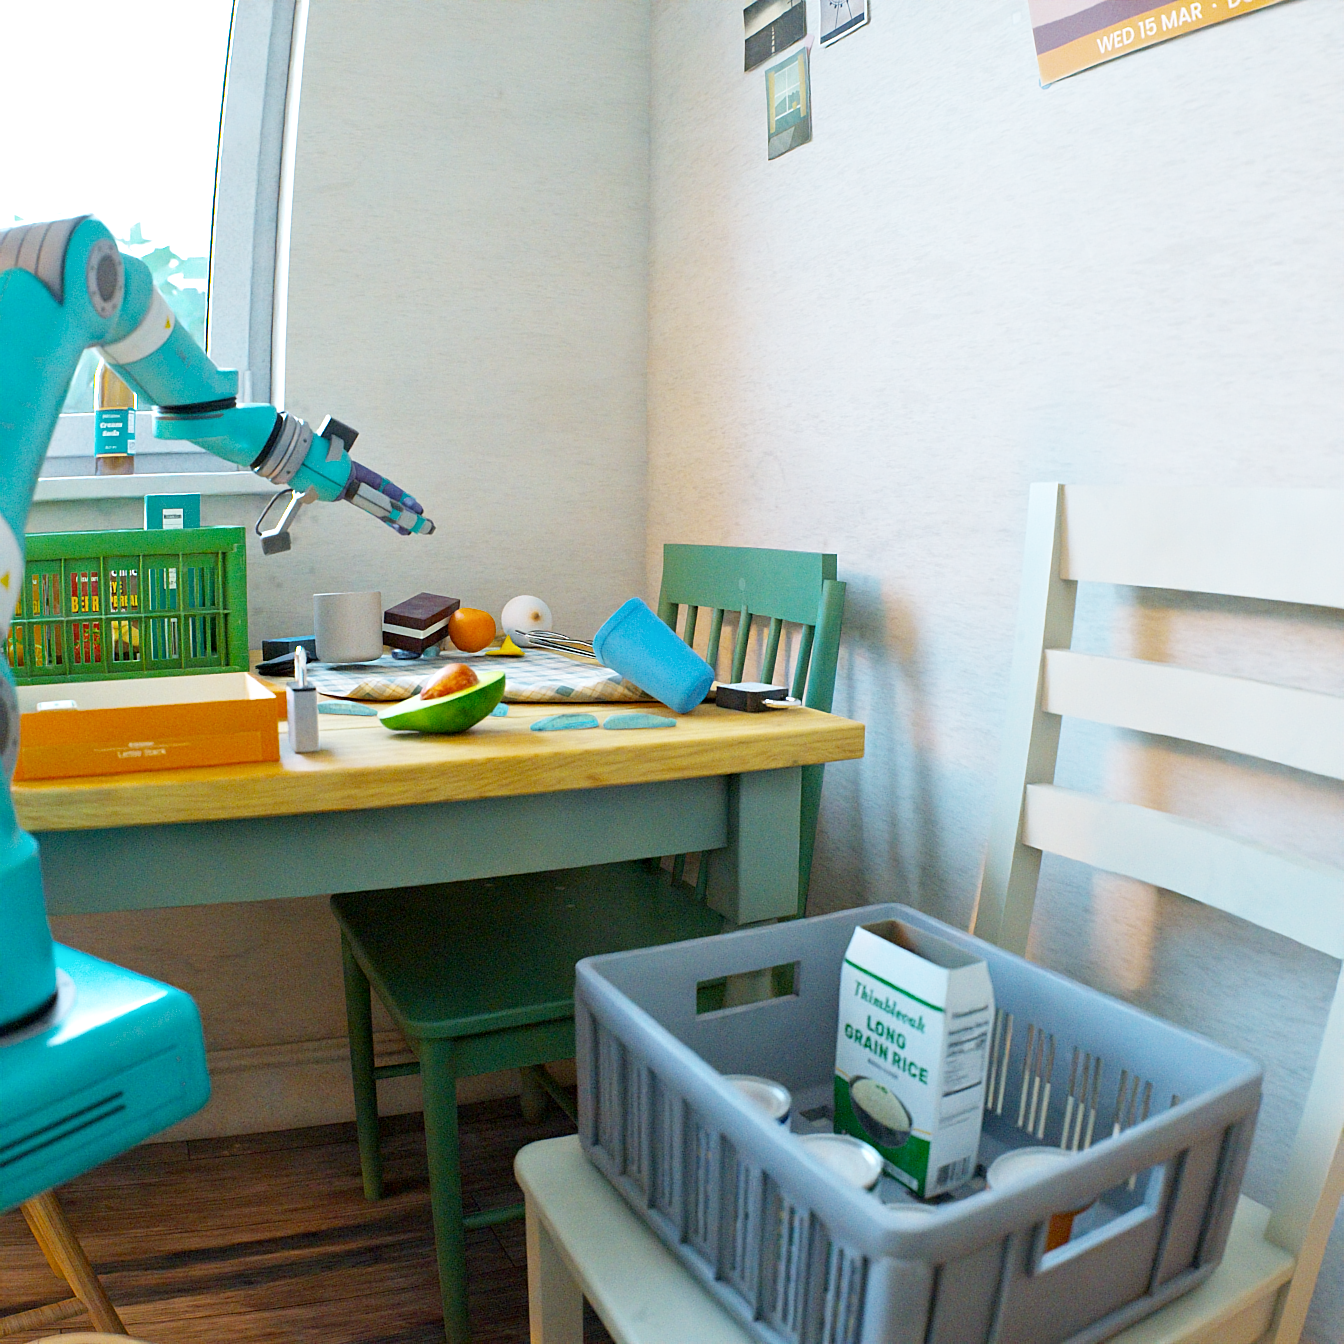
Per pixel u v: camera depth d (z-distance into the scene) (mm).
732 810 1012
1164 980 891
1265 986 792
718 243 1529
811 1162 521
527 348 1667
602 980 753
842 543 1309
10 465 554
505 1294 1242
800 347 1363
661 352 1705
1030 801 915
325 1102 1628
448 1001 1081
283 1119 1600
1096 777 966
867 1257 482
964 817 1134
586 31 1642
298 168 1486
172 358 788
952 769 1149
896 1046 738
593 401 1721
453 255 1601
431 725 929
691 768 935
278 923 1593
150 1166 1449
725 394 1536
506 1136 1637
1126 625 928
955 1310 486
